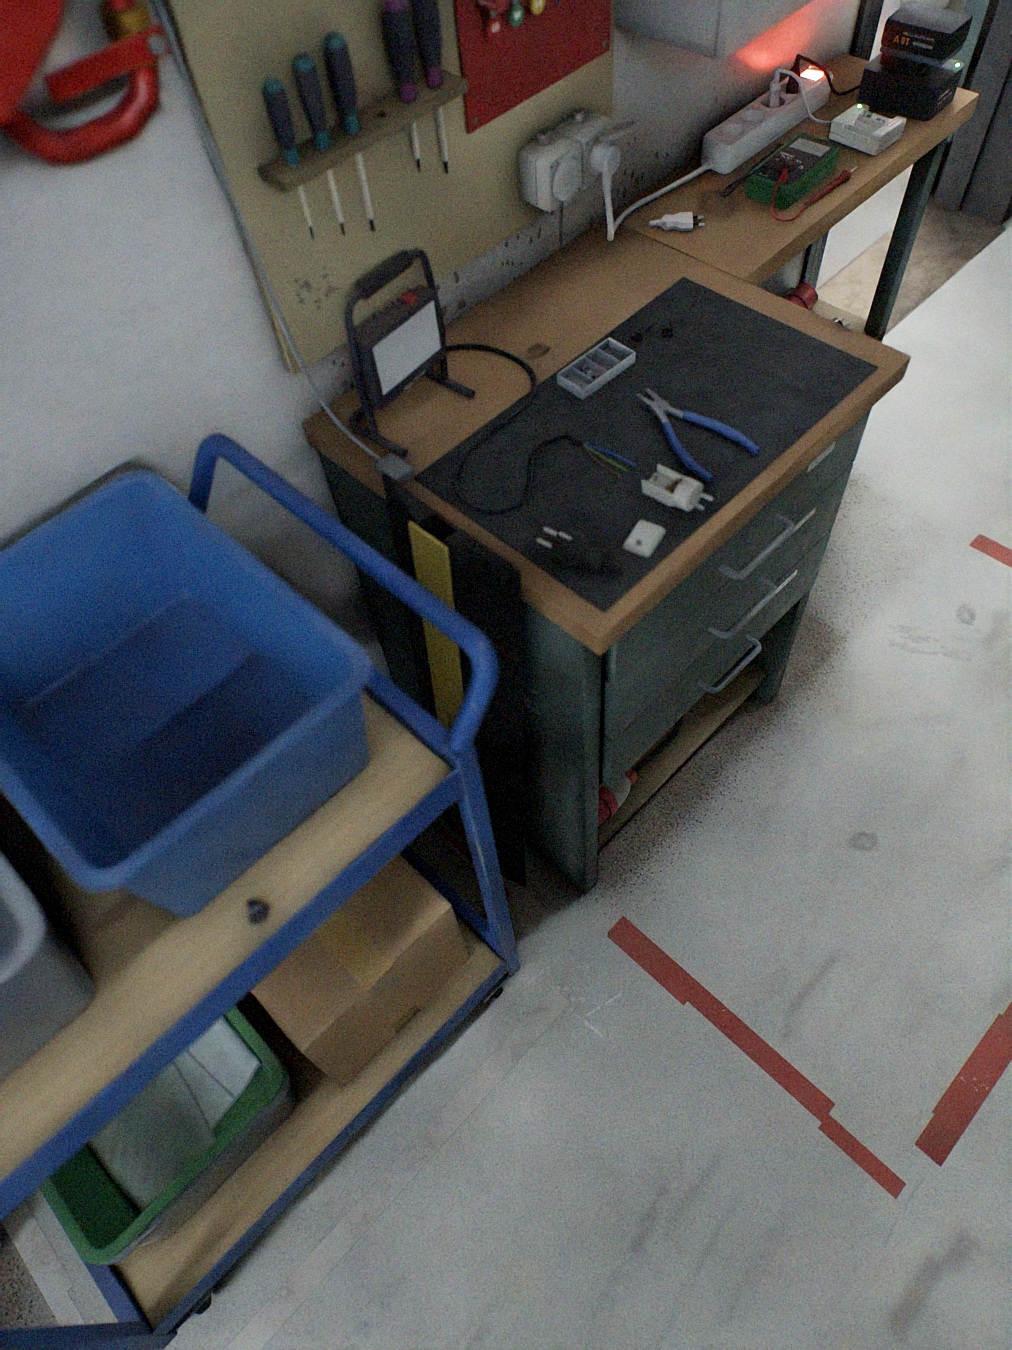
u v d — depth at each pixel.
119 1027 0.835
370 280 1.080
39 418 1.008
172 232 0.998
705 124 1.553
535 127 1.263
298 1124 1.390
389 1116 1.589
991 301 2.666
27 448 1.017
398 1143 1.565
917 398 2.472
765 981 1.667
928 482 2.304
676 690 1.392
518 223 1.342
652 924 1.738
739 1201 1.484
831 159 1.487
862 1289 1.413
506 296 1.398
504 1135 1.560
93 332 0.997
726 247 1.424
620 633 1.069
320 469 1.355
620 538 1.111
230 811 0.808
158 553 1.054
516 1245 1.473
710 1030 1.627
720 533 1.118
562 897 1.779
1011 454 2.334
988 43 2.589
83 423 1.047
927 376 2.516
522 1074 1.610
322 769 0.888
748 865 1.788
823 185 1.495
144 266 0.996
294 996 1.252
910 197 1.752
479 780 0.995
